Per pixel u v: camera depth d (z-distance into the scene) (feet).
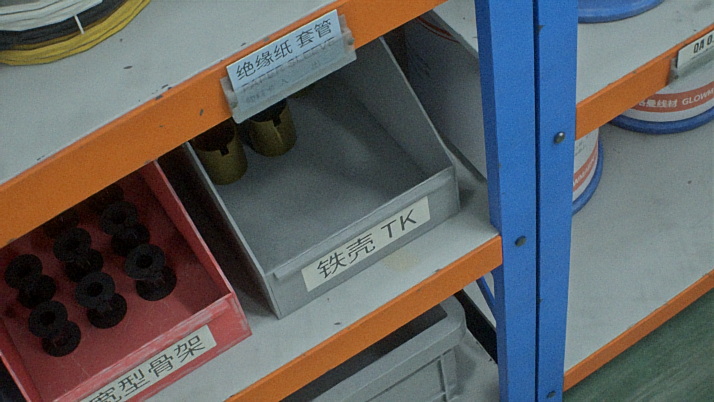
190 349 3.036
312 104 3.648
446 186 3.185
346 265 3.176
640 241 4.651
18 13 2.115
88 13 2.174
